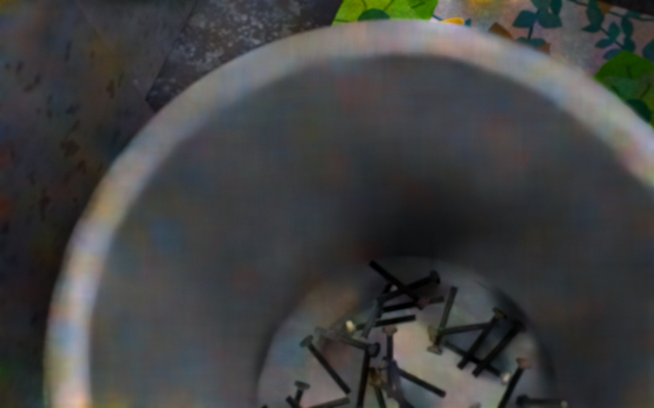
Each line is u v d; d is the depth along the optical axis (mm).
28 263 458
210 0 753
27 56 399
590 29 701
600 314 484
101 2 618
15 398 494
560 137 416
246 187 479
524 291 593
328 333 627
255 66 412
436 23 411
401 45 410
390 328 623
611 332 472
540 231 507
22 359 486
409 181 531
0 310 449
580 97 389
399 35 409
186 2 734
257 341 604
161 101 726
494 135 453
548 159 439
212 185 454
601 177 410
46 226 462
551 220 486
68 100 441
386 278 622
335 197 540
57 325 380
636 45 692
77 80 443
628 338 445
